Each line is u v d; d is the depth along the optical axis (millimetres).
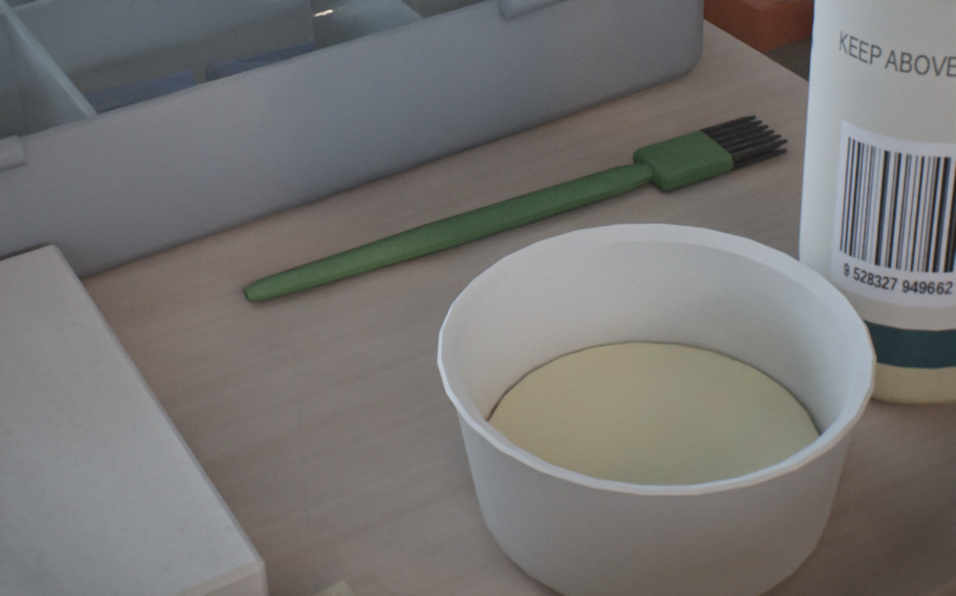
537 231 465
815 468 329
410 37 472
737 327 391
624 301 397
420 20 474
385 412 400
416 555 359
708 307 393
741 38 2242
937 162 360
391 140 483
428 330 428
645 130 510
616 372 390
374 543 363
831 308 366
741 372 388
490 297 377
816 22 373
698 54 534
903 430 387
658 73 526
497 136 504
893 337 383
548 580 346
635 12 511
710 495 319
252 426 398
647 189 481
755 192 477
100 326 403
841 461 345
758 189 479
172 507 348
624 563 331
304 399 406
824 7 366
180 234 459
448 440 391
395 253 449
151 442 366
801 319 376
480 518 368
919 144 358
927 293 375
